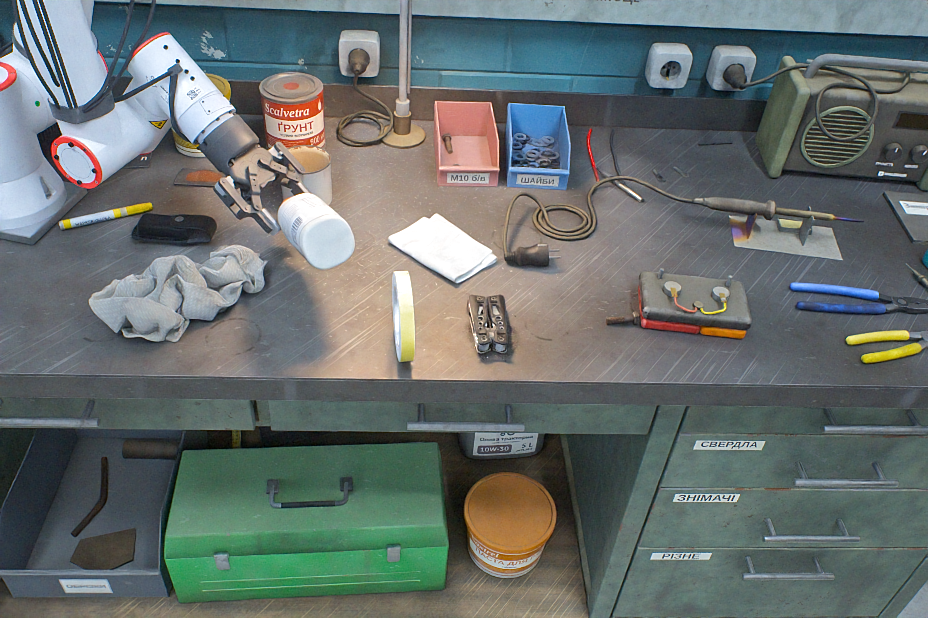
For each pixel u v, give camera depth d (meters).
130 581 1.582
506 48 1.526
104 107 1.100
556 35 1.510
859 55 1.556
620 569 1.519
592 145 1.572
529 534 1.634
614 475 1.543
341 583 1.619
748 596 1.602
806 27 1.481
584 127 1.623
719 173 1.522
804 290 1.267
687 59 1.501
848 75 1.430
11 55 1.229
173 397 1.094
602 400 1.128
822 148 1.480
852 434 1.281
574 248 1.323
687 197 1.455
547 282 1.254
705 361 1.144
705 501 1.382
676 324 1.175
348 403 1.189
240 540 1.504
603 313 1.208
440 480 1.611
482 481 1.721
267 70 1.536
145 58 1.121
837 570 1.547
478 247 1.285
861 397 1.142
